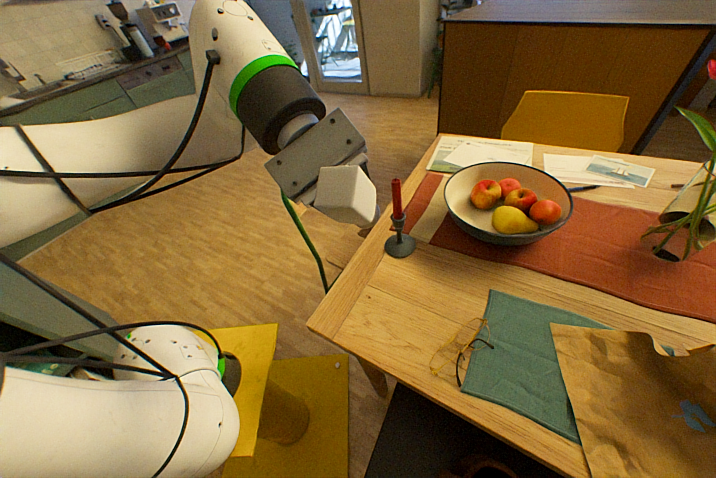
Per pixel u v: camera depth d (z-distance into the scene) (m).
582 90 1.200
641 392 0.414
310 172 0.318
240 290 1.590
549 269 0.584
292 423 0.940
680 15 0.956
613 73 1.094
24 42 2.140
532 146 0.902
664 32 0.940
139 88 2.386
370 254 0.688
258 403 0.619
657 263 0.558
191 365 0.469
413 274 0.628
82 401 0.268
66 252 2.095
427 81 3.247
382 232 0.735
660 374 0.428
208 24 0.301
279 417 0.850
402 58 2.954
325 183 0.267
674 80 0.982
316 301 1.462
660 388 0.412
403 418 0.671
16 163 0.270
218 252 1.843
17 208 0.275
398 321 0.554
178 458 0.342
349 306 0.594
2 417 0.213
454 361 0.486
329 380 1.164
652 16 0.994
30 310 0.840
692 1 1.050
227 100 0.323
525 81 1.352
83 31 2.390
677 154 1.850
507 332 0.507
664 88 1.011
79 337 0.293
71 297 1.363
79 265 1.964
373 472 0.610
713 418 0.363
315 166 0.318
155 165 0.364
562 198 0.632
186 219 2.165
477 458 0.520
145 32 2.751
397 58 2.980
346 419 1.057
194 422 0.365
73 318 1.061
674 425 0.384
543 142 1.153
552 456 0.383
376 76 3.245
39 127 0.297
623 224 0.637
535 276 0.579
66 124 0.313
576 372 0.446
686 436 0.374
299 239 1.815
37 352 0.876
